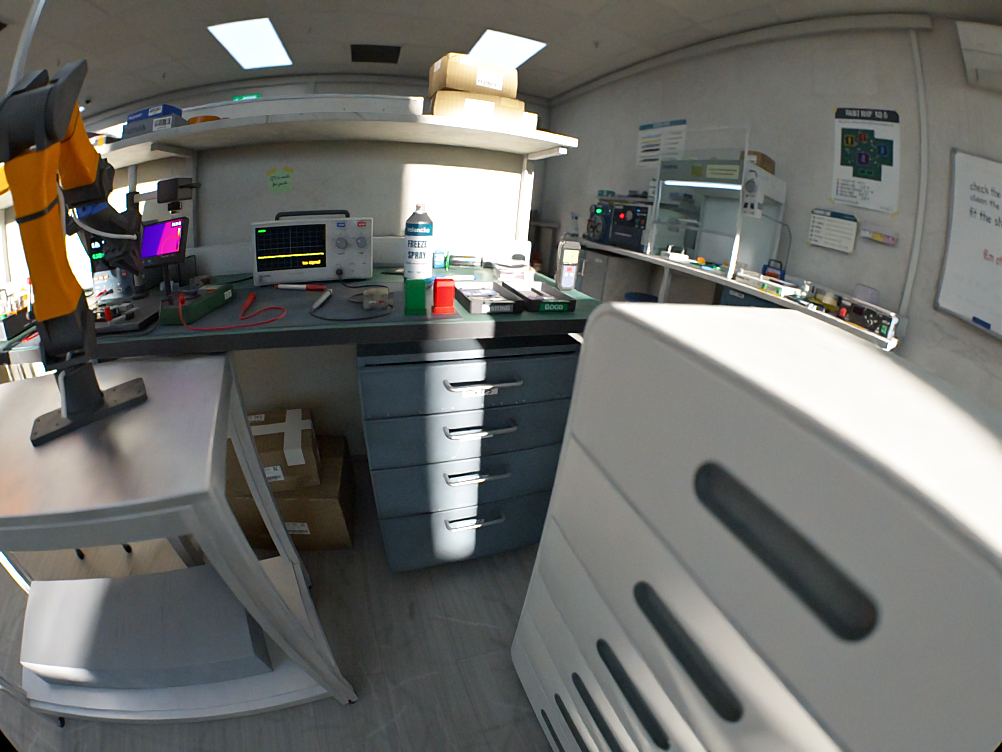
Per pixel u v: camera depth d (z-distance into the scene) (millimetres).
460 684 572
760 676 128
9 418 152
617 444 307
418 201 1041
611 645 294
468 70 734
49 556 347
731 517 194
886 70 754
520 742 439
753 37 1438
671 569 231
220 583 480
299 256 737
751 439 177
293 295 668
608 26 1991
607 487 321
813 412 140
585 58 2670
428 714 488
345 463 997
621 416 302
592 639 330
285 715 390
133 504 178
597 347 335
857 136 1088
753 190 1368
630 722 236
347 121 663
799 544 144
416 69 3204
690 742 155
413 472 705
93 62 937
